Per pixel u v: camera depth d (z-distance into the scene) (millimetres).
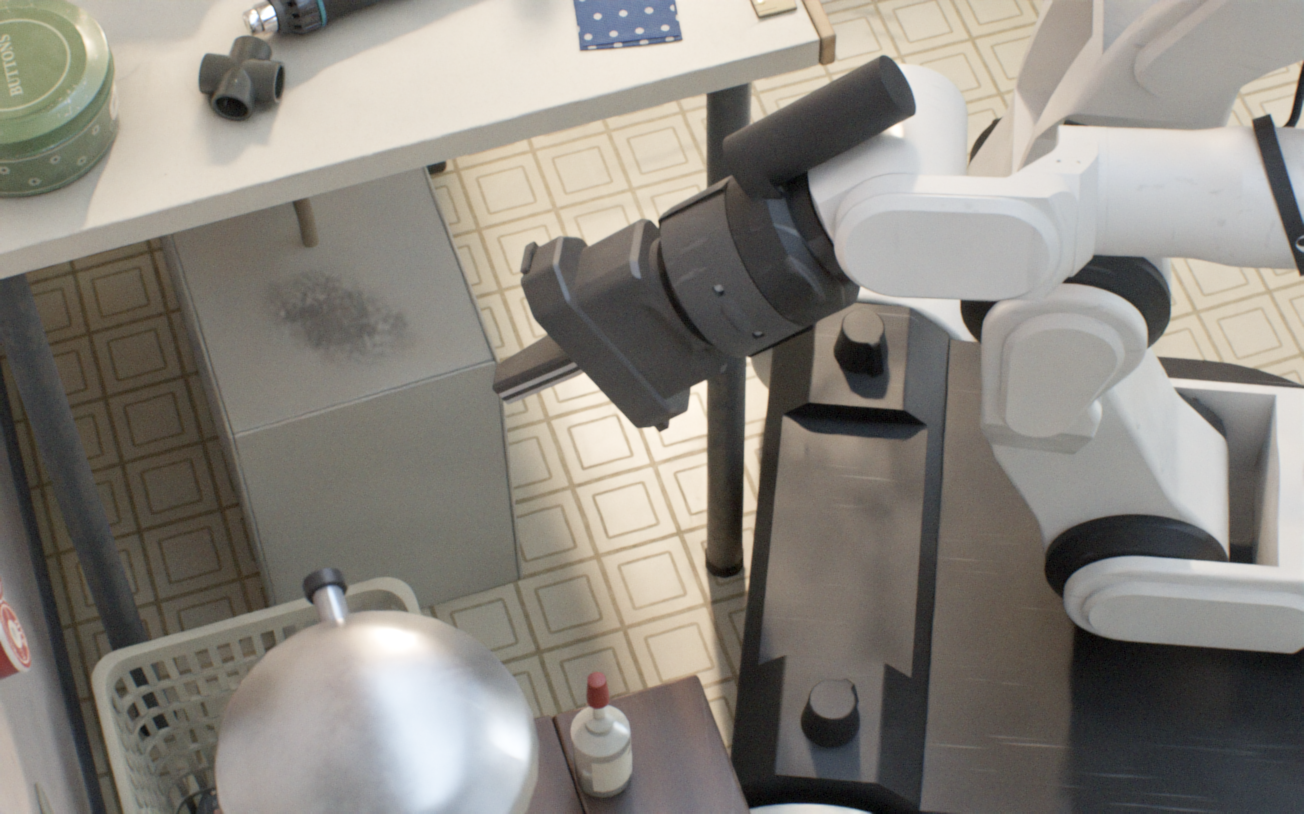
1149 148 1390
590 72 1869
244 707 988
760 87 2823
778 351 2421
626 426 2598
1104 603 2142
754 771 2181
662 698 1583
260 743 971
